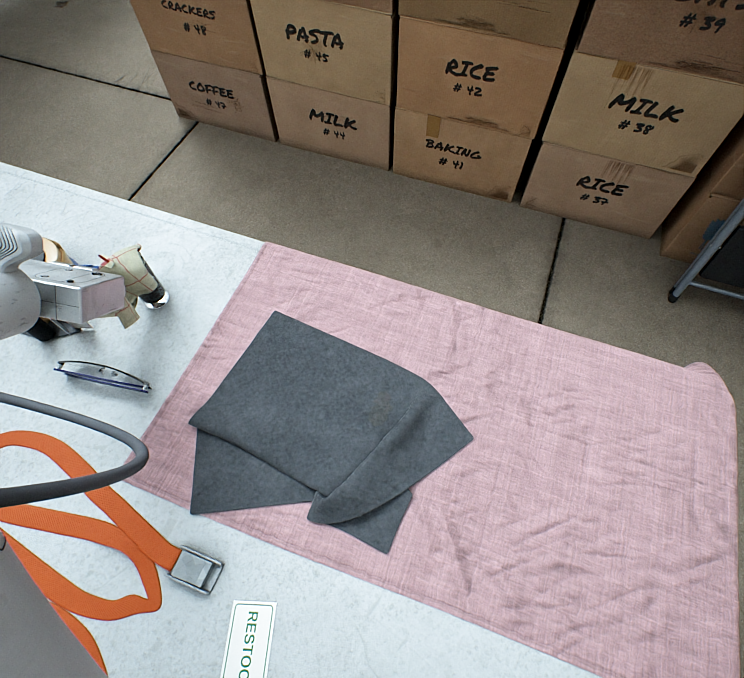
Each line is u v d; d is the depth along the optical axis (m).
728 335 1.547
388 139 1.796
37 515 0.567
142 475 0.591
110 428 0.280
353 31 1.482
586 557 0.547
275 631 0.510
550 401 0.643
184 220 0.809
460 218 1.802
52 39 2.408
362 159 1.926
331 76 1.648
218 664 0.495
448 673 0.492
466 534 0.559
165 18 1.690
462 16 1.334
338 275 0.747
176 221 0.807
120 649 0.501
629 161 1.520
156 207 1.823
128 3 2.591
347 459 0.589
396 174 1.921
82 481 0.182
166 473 0.593
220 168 1.934
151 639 0.506
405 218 1.800
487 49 1.385
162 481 0.588
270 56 1.671
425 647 0.503
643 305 1.605
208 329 0.700
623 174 1.566
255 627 0.511
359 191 1.872
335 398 0.642
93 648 0.501
